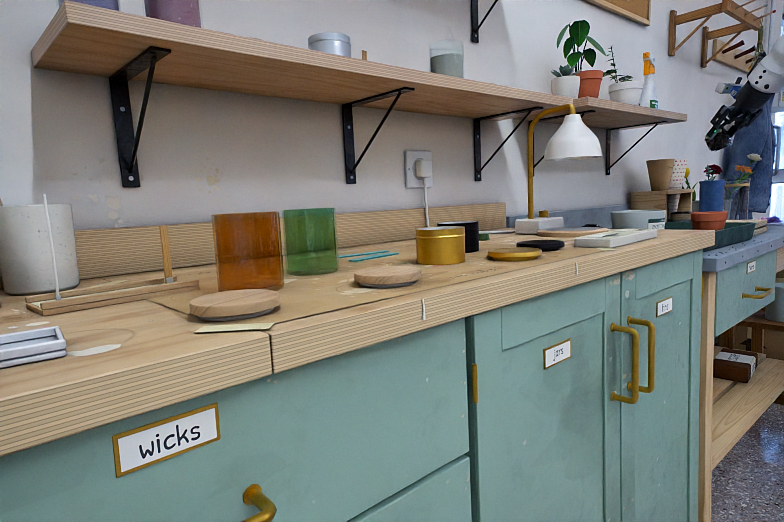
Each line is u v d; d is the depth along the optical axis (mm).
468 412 583
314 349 404
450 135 1259
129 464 334
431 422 530
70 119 728
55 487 309
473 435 582
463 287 528
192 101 837
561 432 713
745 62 2702
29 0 692
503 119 1349
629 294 822
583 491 766
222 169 877
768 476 1694
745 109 1475
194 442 361
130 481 337
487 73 1339
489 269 637
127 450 332
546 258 716
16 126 689
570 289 696
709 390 1140
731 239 1250
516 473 643
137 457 337
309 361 402
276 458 409
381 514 490
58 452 309
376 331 447
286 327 393
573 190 1674
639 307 863
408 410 506
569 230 1048
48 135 712
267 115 927
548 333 675
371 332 443
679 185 1957
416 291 512
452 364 547
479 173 1335
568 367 716
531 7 1450
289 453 416
